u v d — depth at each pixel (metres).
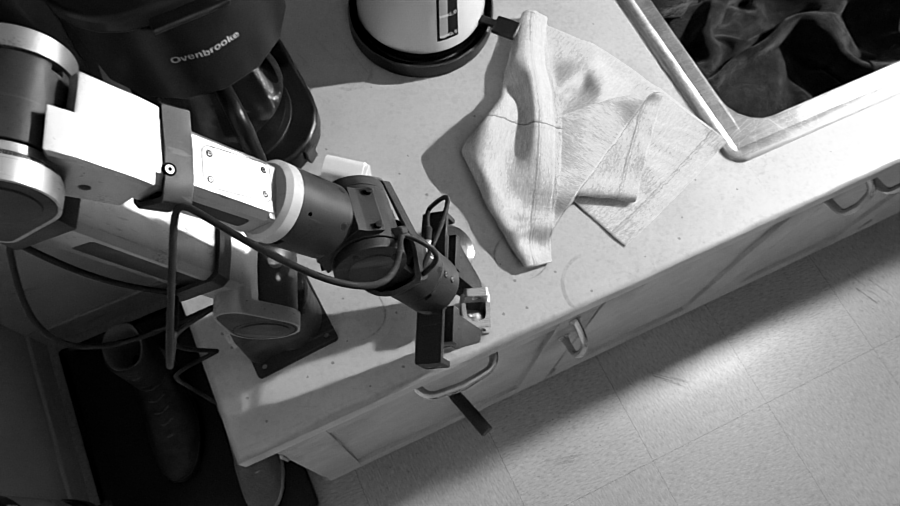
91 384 1.630
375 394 0.732
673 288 1.255
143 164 0.401
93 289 1.540
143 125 0.409
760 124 0.854
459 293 0.748
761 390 1.657
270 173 0.480
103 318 1.662
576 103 0.857
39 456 1.423
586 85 0.863
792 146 0.847
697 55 1.075
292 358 0.739
